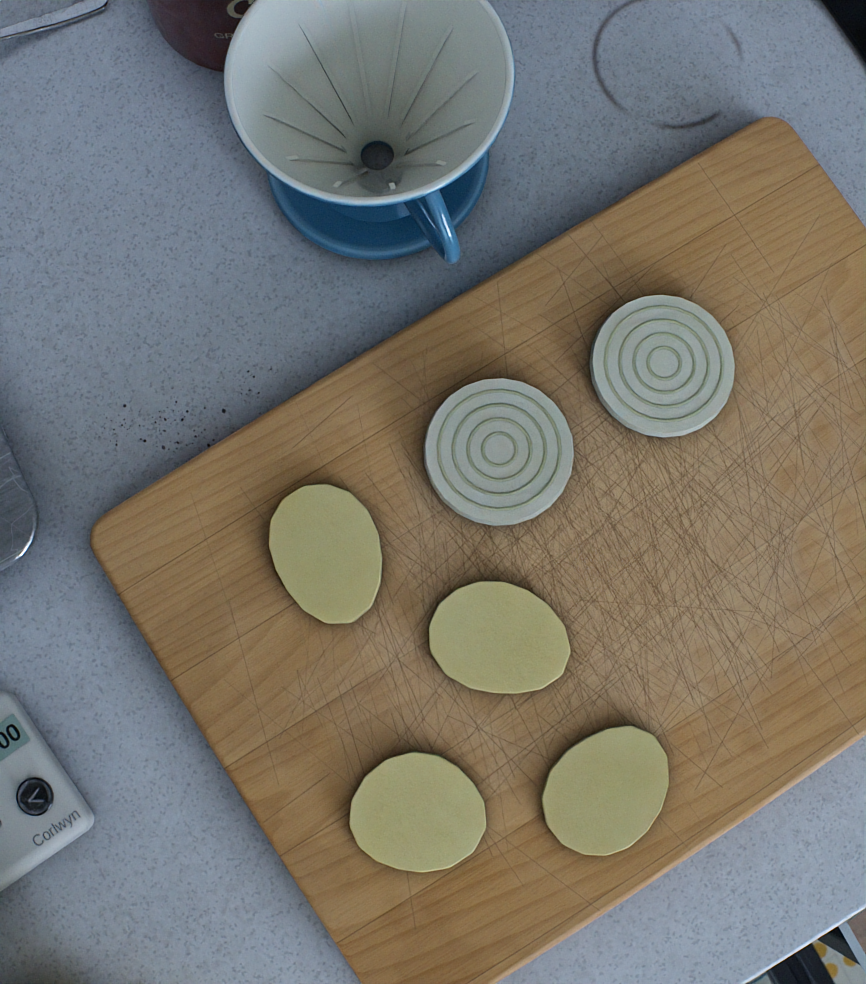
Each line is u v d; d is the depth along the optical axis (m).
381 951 0.506
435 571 0.530
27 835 0.510
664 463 0.539
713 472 0.538
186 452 0.557
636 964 0.529
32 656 0.542
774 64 0.591
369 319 0.568
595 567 0.531
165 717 0.540
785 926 0.532
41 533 0.550
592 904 0.511
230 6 0.520
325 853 0.512
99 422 0.558
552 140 0.582
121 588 0.526
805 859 0.537
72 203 0.573
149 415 0.559
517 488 0.526
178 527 0.530
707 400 0.535
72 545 0.550
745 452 0.540
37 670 0.541
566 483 0.531
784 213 0.557
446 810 0.510
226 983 0.524
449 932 0.508
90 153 0.577
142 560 0.527
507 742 0.520
